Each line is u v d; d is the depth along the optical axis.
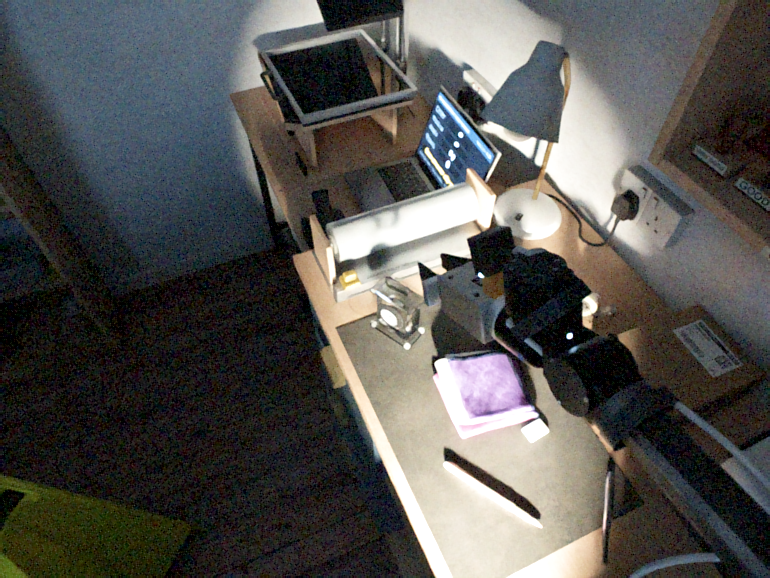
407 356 0.947
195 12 1.548
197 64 1.662
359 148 1.540
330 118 1.429
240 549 1.576
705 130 0.663
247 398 1.895
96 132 1.685
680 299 0.999
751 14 0.538
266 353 2.014
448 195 1.067
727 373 0.839
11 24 1.380
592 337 0.471
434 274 0.649
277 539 1.593
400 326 0.923
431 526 0.764
